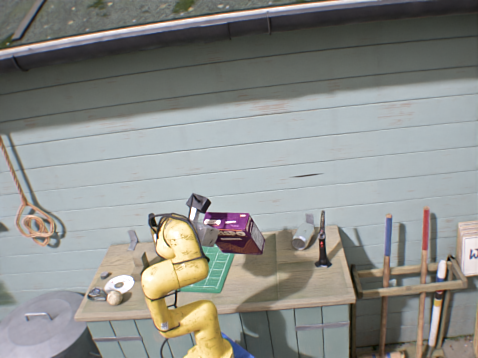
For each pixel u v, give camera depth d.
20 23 1.500
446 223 1.876
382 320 1.977
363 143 1.702
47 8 1.547
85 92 1.625
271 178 1.788
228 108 1.646
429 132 1.671
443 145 1.696
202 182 1.804
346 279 1.560
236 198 1.838
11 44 1.402
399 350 2.182
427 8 1.205
